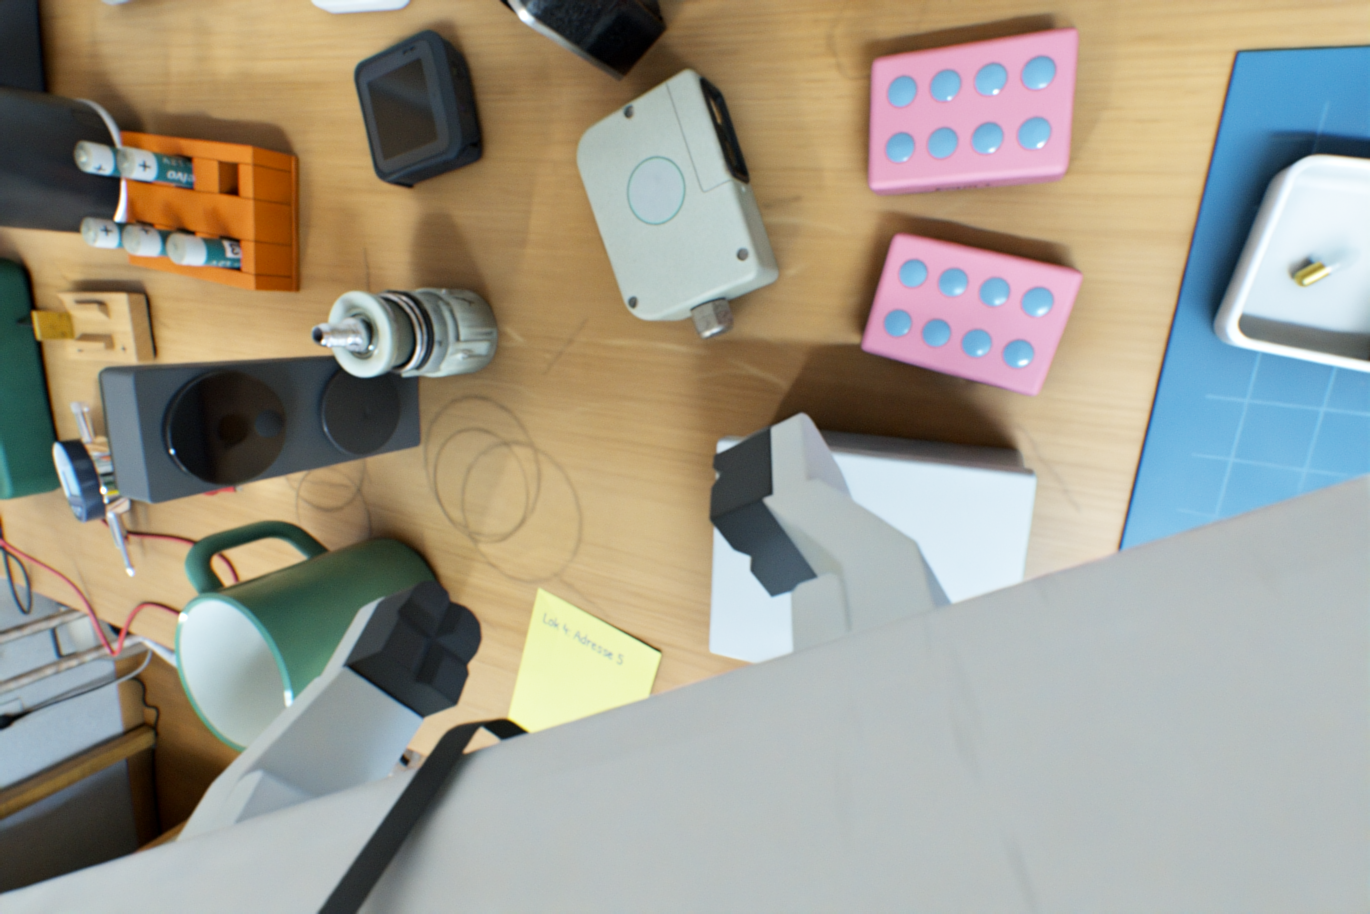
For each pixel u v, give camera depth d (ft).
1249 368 0.720
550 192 1.013
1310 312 0.685
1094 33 0.725
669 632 1.073
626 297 0.899
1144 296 0.750
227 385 0.870
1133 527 0.789
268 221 1.169
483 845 0.182
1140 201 0.736
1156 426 0.762
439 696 0.382
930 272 0.778
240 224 1.158
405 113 1.018
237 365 0.891
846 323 0.880
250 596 0.996
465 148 1.005
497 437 1.135
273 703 1.132
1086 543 0.817
